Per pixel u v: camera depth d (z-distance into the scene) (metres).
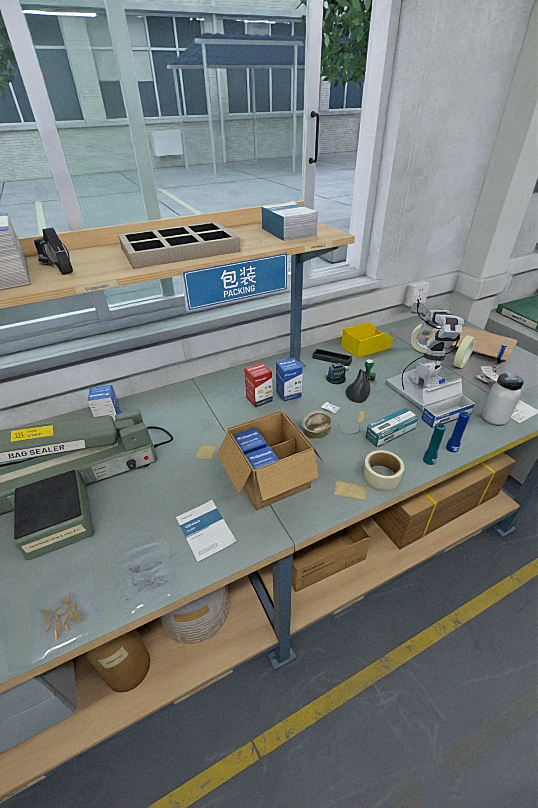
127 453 1.010
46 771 1.042
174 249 0.857
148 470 1.058
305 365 1.444
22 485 0.929
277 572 1.014
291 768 1.176
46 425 0.940
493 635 1.451
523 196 1.506
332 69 4.079
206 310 1.369
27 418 1.234
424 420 1.187
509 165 1.427
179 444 1.135
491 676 1.349
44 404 1.234
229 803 1.121
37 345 1.189
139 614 0.762
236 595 1.388
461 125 1.351
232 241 0.901
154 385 1.375
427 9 1.099
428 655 1.404
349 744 1.217
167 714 1.286
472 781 1.145
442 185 1.454
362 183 1.419
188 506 0.962
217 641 1.272
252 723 1.263
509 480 2.024
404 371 1.405
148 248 0.907
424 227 1.526
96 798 1.135
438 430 0.981
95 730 1.099
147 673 1.205
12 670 0.692
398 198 1.400
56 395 1.235
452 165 1.425
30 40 0.848
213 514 0.940
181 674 1.201
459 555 1.703
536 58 1.260
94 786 1.155
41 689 0.794
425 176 1.400
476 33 1.198
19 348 1.171
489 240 1.577
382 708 1.286
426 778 1.153
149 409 1.266
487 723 1.249
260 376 1.197
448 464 1.051
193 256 0.883
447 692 1.316
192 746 1.221
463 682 1.337
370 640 1.447
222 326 1.366
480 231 1.600
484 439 1.123
